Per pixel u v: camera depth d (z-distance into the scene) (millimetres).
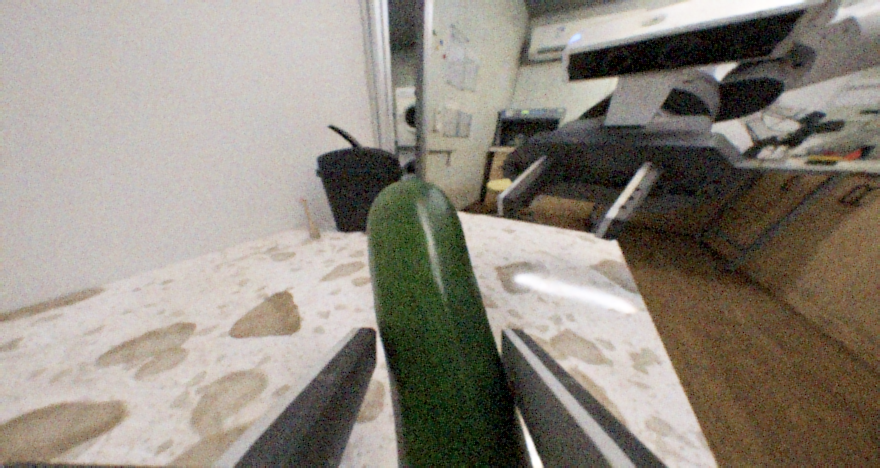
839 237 1104
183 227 351
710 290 1294
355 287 310
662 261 1608
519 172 186
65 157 248
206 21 300
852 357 895
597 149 133
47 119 233
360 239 459
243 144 379
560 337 238
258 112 381
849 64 175
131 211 301
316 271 345
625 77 131
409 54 3030
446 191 2034
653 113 133
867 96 1699
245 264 359
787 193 1431
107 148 269
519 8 2017
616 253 427
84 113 249
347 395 55
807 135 1131
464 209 2643
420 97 1309
